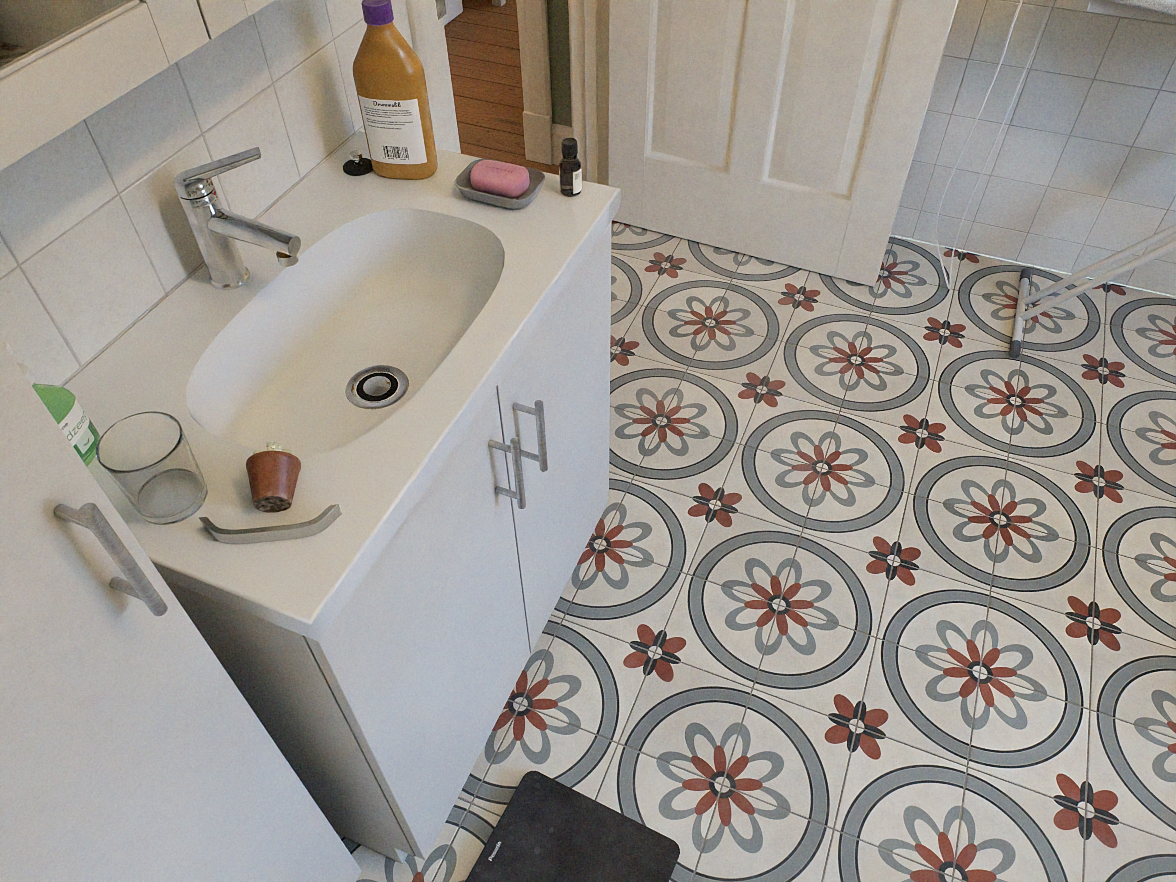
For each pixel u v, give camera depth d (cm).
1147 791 154.6
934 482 201.8
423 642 112.3
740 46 218.5
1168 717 163.7
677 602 181.0
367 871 146.7
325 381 122.1
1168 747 159.8
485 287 129.7
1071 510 196.1
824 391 221.9
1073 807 152.8
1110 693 166.9
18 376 57.4
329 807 138.4
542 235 123.0
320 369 123.5
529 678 169.9
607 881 143.2
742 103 227.4
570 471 153.1
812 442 210.4
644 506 197.8
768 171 238.9
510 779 156.8
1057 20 210.5
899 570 185.8
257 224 107.2
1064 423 213.9
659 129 243.7
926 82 204.7
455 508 109.5
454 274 131.8
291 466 90.0
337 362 124.6
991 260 257.8
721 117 233.3
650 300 246.6
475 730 144.2
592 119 253.2
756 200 245.3
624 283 251.8
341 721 102.5
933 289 249.0
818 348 232.7
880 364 228.4
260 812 103.5
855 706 165.6
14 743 65.9
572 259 120.3
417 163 130.3
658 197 258.5
